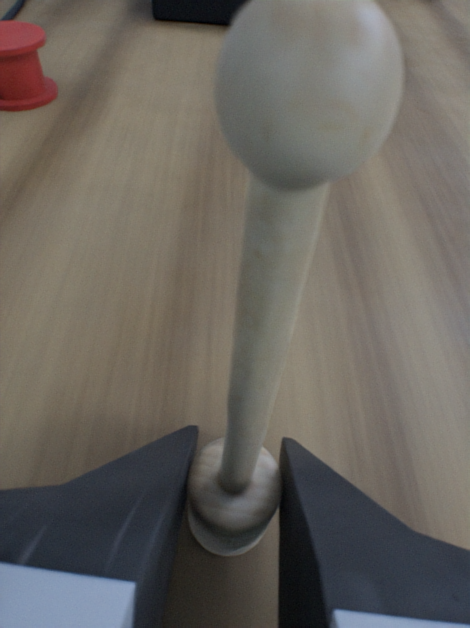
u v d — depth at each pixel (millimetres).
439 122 259
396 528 66
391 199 204
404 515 113
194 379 134
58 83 251
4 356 134
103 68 269
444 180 218
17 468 113
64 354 136
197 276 162
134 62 278
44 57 273
